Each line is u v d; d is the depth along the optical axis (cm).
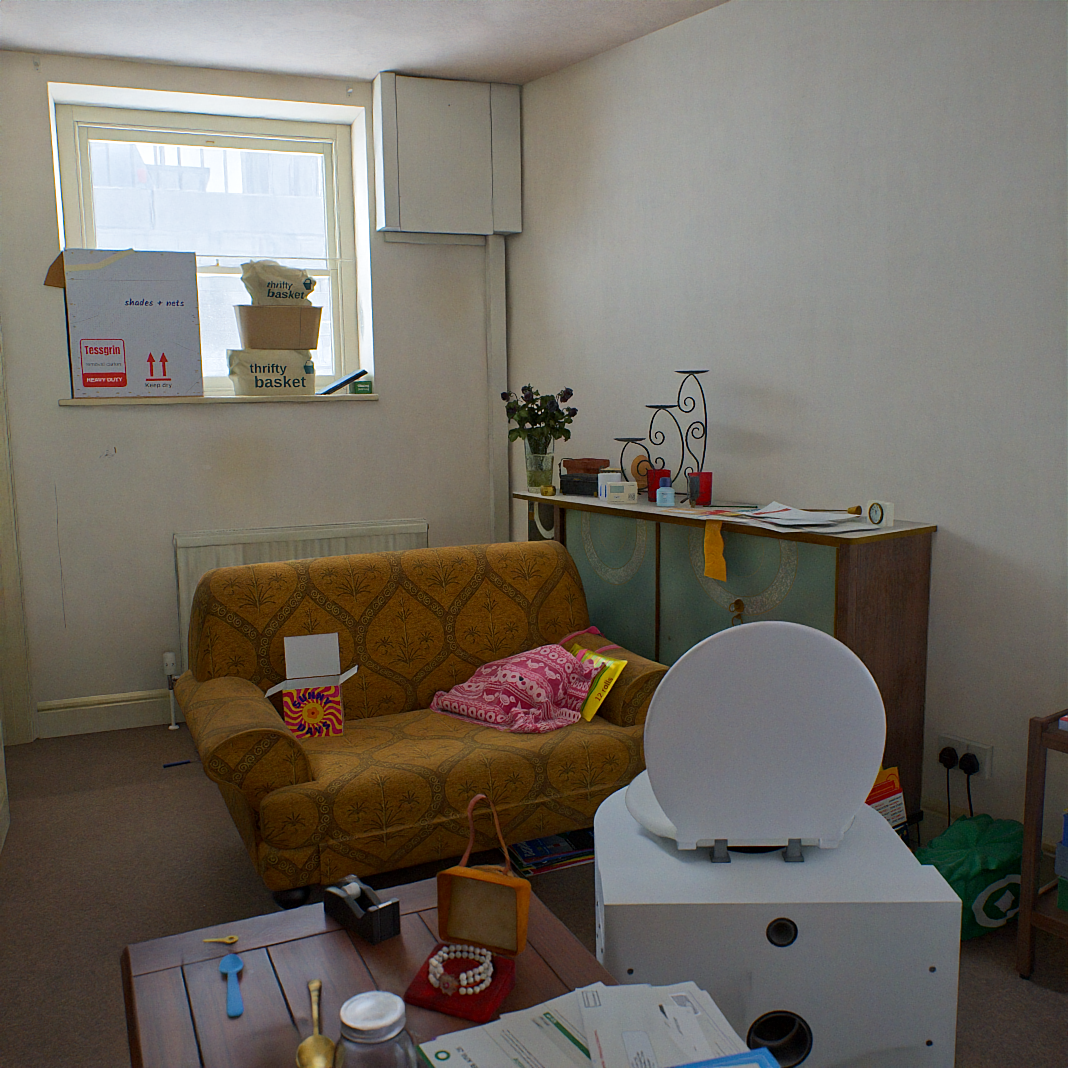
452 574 320.6
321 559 309.4
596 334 398.5
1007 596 274.7
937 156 278.9
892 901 177.8
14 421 386.0
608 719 293.5
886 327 296.4
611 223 385.7
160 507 407.7
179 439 407.0
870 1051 181.6
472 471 450.6
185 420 406.9
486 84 415.0
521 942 155.1
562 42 369.0
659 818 207.2
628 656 307.0
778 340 328.0
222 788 298.9
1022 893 230.2
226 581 294.0
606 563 350.7
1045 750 224.9
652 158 365.3
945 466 285.6
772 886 183.6
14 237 378.3
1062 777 267.3
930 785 298.9
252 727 247.1
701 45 342.2
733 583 302.7
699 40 342.7
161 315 397.3
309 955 162.8
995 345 270.9
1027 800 227.2
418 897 180.8
